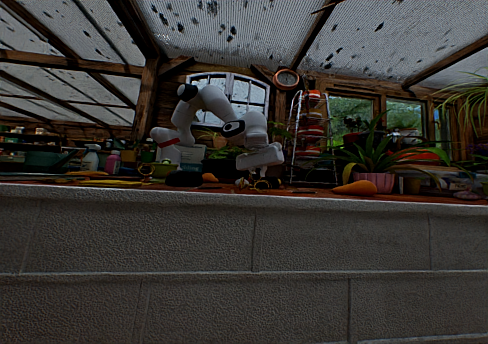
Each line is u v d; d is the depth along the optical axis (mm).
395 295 354
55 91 2528
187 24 1100
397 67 1382
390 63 1342
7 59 1591
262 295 321
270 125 1459
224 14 1020
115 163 878
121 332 287
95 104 2832
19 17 1257
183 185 442
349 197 403
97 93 2521
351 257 352
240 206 338
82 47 1636
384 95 1509
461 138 1554
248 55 1340
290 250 338
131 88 2331
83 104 2934
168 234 314
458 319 364
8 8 1193
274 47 1247
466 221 396
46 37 1443
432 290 365
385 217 372
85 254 294
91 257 295
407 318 351
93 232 300
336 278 343
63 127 3849
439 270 372
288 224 344
